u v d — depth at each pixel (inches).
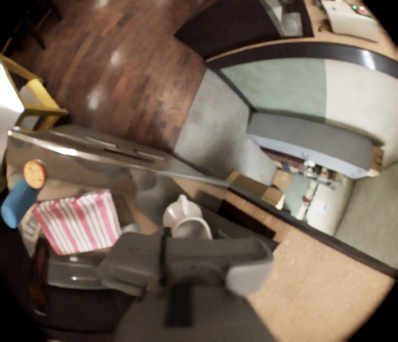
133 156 17.75
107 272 3.29
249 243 5.89
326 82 21.85
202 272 3.92
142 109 37.32
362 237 24.51
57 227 6.85
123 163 10.73
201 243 5.96
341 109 25.80
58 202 7.05
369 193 33.57
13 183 3.32
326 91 24.94
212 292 2.10
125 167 10.85
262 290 14.54
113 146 18.29
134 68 30.83
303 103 39.16
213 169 65.72
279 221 17.20
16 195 2.90
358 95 14.79
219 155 65.31
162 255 4.37
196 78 44.59
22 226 3.80
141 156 20.26
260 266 3.73
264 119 66.41
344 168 36.90
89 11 11.49
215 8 17.64
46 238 6.07
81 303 6.71
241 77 44.89
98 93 27.32
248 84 47.67
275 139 60.03
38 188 5.58
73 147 7.70
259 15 15.51
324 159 44.64
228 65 39.58
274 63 28.91
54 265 6.31
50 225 6.27
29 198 4.42
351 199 63.34
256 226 19.49
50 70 14.18
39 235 5.43
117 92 30.74
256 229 19.43
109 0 12.73
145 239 5.69
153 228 14.77
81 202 8.21
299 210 107.93
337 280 6.17
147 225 14.10
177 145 49.34
